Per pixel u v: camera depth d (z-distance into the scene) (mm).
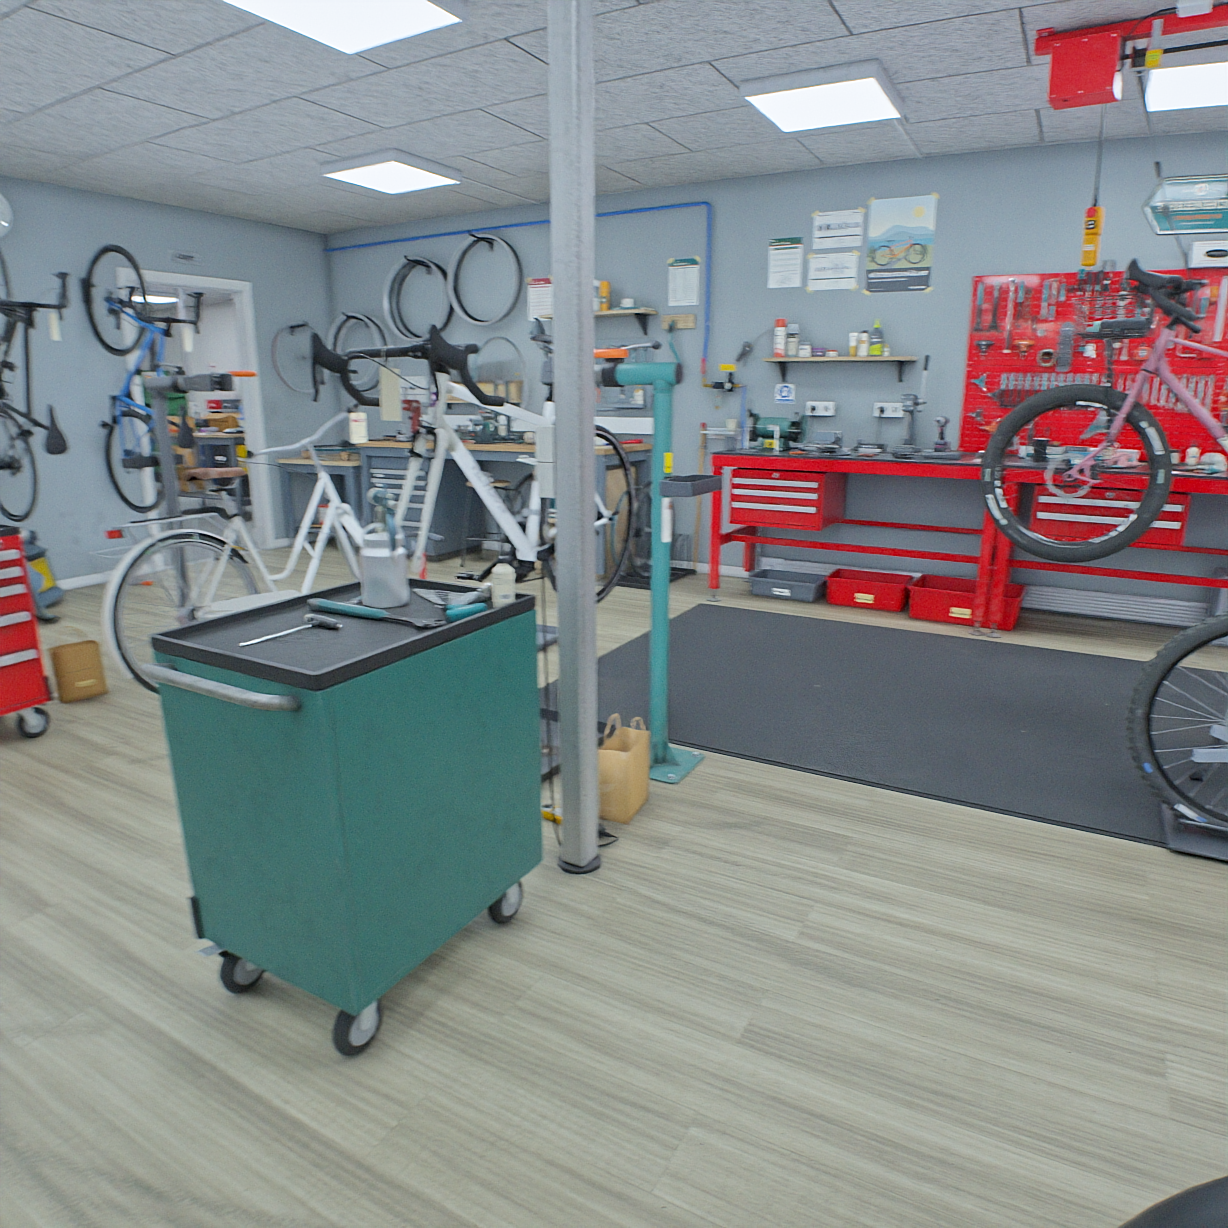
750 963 1844
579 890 2124
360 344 7007
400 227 6522
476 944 1909
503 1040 1617
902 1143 1376
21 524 5133
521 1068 1547
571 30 1678
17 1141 1348
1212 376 4158
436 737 1585
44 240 5002
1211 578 3998
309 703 1330
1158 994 1713
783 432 4960
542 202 5864
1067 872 2182
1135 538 3155
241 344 6412
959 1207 1256
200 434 8355
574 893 2111
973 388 4776
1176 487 3774
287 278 6640
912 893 2101
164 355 12540
